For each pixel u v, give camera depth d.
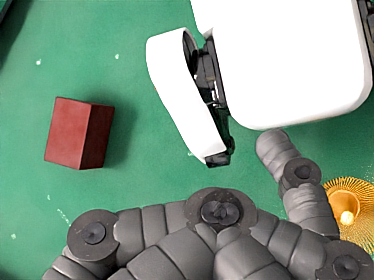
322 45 0.216
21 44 0.517
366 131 0.385
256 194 0.419
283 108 0.227
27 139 0.513
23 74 0.515
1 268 0.527
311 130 0.402
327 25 0.215
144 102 0.460
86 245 0.106
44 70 0.505
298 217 0.150
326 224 0.145
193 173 0.441
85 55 0.486
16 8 0.520
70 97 0.492
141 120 0.461
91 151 0.444
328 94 0.219
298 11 0.219
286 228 0.106
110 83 0.474
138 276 0.099
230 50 0.232
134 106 0.464
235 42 0.231
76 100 0.444
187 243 0.103
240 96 0.232
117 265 0.109
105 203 0.476
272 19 0.223
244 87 0.231
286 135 0.177
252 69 0.229
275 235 0.104
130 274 0.100
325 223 0.145
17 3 0.520
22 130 0.515
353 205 0.333
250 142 0.422
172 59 0.243
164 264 0.100
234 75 0.232
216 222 0.107
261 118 0.233
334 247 0.102
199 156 0.313
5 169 0.524
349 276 0.096
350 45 0.212
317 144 0.400
